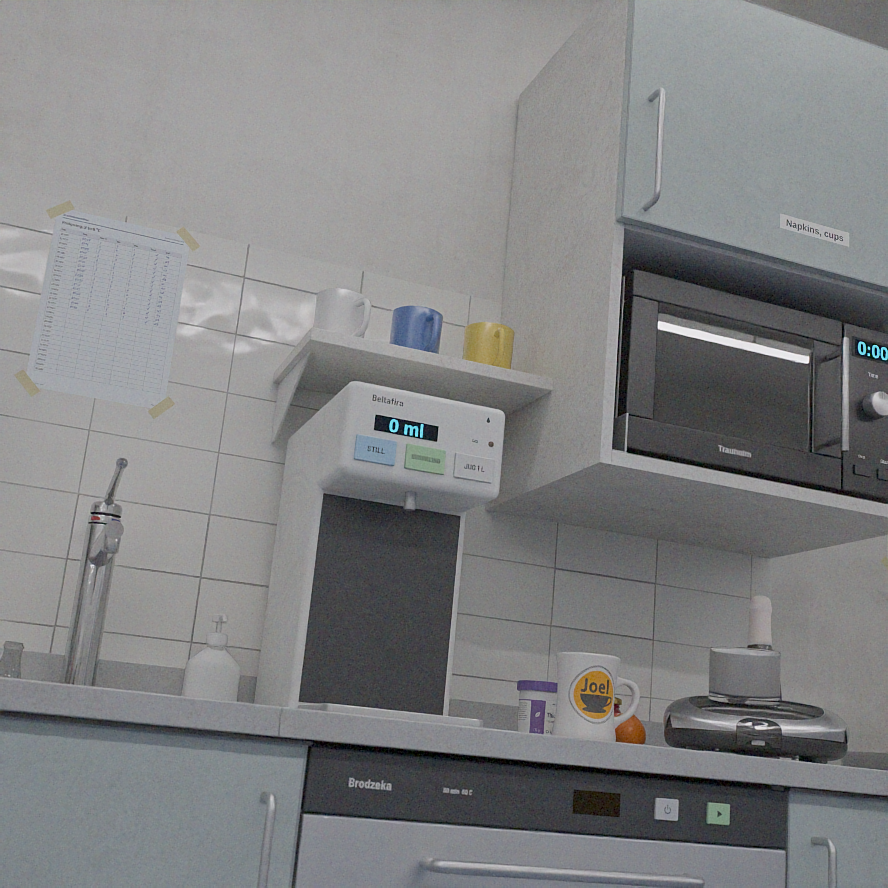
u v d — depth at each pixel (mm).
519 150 2161
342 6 2127
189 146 1965
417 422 1580
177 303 1896
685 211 1754
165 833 1168
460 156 2149
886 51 1973
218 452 1869
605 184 1778
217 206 1961
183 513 1829
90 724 1167
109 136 1920
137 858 1154
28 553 1736
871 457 1823
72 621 1657
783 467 1760
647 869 1340
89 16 1951
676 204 1750
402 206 2084
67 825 1138
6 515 1736
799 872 1412
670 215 1742
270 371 1928
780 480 1773
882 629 2262
